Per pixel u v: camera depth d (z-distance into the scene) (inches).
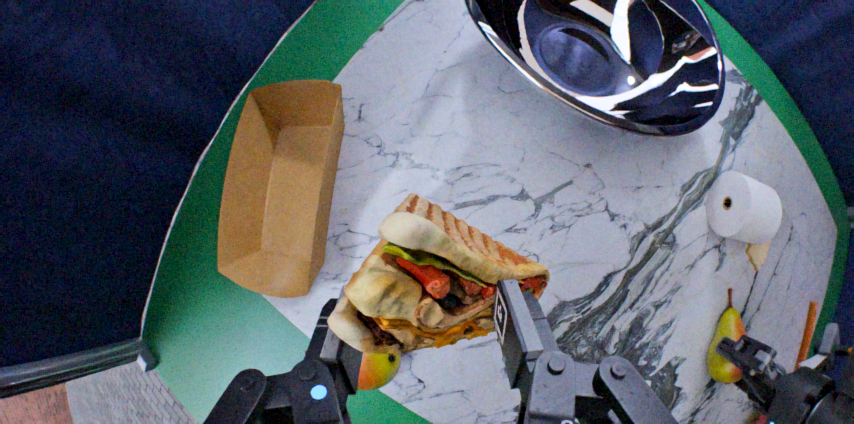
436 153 11.82
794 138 9.88
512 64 7.53
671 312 10.40
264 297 12.16
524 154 11.52
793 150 9.79
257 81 13.09
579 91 11.43
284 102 11.39
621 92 11.08
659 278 10.60
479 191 11.57
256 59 12.59
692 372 9.95
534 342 3.17
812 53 5.82
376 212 11.86
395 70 12.27
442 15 12.31
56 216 5.34
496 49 7.61
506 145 11.60
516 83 11.75
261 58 12.88
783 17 6.36
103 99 5.92
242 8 9.75
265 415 2.47
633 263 10.78
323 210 10.69
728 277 10.12
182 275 12.75
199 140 12.33
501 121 11.69
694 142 10.79
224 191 10.50
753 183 7.74
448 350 11.22
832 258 8.49
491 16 10.10
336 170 12.08
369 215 11.88
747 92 10.50
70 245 6.46
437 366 11.20
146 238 11.56
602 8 10.92
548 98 9.30
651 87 10.27
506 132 11.64
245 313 12.20
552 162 11.39
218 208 12.74
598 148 11.26
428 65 12.15
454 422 10.94
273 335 12.00
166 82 8.62
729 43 10.86
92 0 3.10
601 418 2.73
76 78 4.21
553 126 11.49
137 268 11.46
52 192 4.86
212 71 10.66
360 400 11.45
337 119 10.56
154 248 12.42
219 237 10.27
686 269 10.47
